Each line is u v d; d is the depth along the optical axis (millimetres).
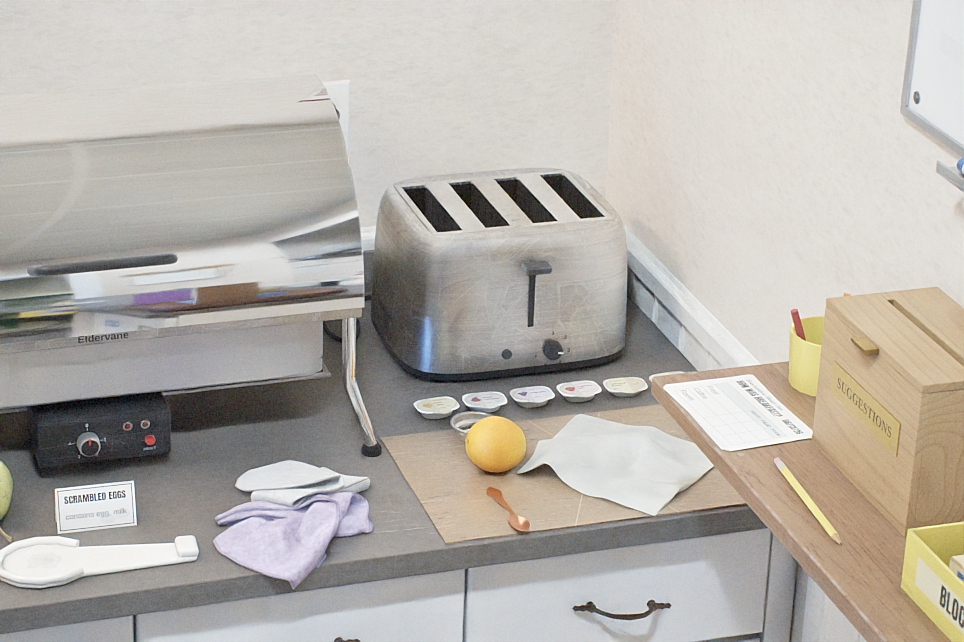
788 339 2839
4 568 2591
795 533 2306
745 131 2895
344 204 2746
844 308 2390
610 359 3102
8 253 2637
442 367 3030
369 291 3288
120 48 3065
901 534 2311
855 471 2390
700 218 3051
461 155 3271
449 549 2678
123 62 3074
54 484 2783
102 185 2681
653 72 3150
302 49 3139
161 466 2829
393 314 3076
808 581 2846
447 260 2977
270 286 2725
